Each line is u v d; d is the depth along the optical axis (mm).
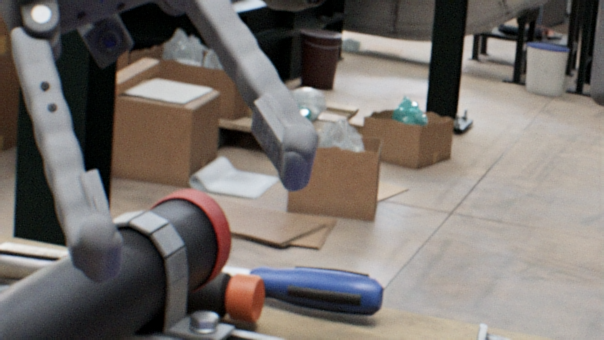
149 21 6776
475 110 7743
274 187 5446
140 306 881
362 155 5120
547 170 6480
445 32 6996
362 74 8381
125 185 5159
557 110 8133
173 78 5968
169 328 927
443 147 6332
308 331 1106
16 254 1093
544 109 8102
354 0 9085
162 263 919
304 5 1083
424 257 4808
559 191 6093
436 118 6429
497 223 5402
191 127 5200
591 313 4466
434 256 4837
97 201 662
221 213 1027
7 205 4696
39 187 2894
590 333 4270
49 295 788
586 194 6112
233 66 729
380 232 5036
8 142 5417
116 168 5239
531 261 4952
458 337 1143
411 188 5755
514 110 7924
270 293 1142
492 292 4531
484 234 5216
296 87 7637
